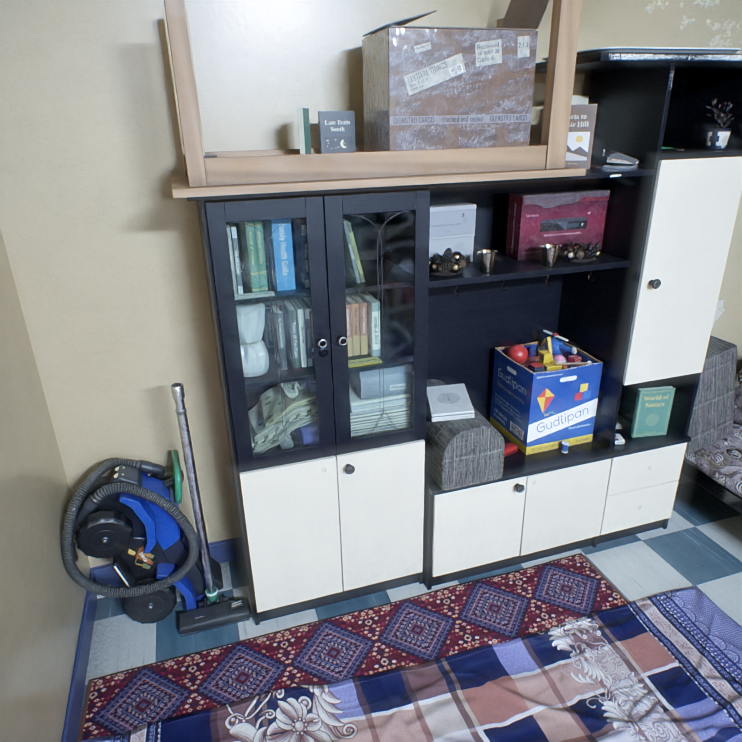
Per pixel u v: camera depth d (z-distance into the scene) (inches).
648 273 83.76
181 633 87.08
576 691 77.45
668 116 93.76
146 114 73.91
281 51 75.88
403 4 78.19
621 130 83.24
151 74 72.49
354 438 81.28
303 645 85.28
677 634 85.65
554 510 95.92
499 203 92.21
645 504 102.27
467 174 67.96
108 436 87.86
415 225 72.28
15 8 66.21
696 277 86.73
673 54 71.35
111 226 77.44
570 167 74.13
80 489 80.21
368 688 78.44
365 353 83.04
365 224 86.92
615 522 101.63
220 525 99.53
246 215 65.74
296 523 83.37
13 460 66.12
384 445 82.99
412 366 84.96
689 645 83.83
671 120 93.31
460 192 89.57
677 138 92.69
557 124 70.79
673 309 87.68
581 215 86.89
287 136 79.90
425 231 72.92
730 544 103.46
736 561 99.51
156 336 84.53
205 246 69.06
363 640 85.88
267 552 83.71
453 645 84.73
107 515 81.11
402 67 66.09
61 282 78.11
